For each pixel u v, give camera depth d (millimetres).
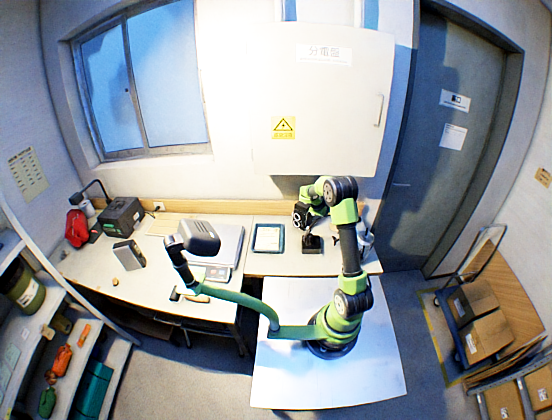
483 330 732
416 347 1051
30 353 318
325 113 673
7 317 372
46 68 598
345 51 537
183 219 366
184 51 752
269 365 508
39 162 725
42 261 529
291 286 755
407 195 1159
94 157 1053
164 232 990
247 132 877
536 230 621
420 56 680
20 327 376
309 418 786
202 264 797
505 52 477
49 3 350
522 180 762
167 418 728
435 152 965
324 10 550
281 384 455
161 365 1040
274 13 573
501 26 346
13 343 295
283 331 482
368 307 388
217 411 824
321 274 785
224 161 968
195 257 814
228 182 1037
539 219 601
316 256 865
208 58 688
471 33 514
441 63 671
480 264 1159
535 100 480
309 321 590
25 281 456
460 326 931
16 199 571
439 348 983
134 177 1049
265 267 827
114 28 649
